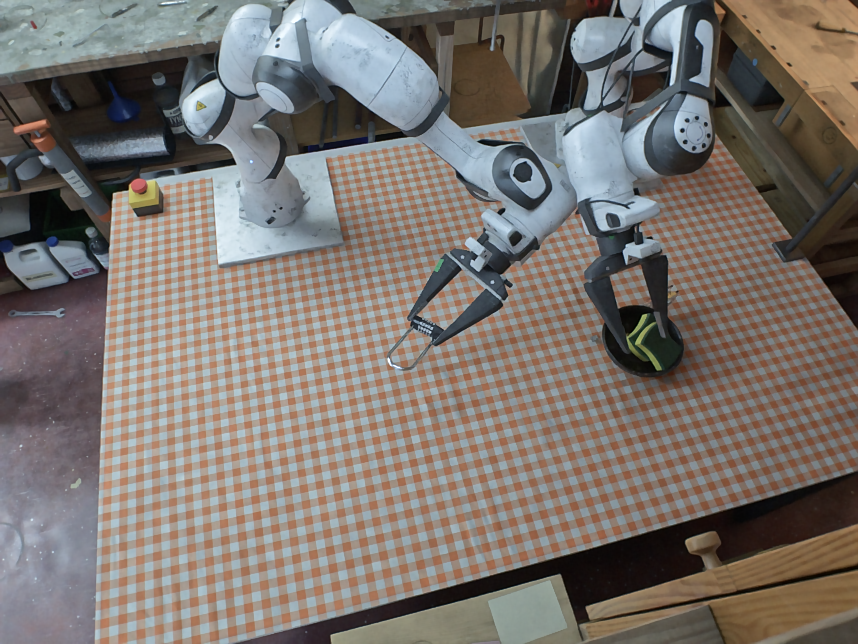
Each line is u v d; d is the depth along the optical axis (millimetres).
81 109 2074
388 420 1182
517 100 2123
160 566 1029
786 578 390
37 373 2086
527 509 1092
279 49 852
